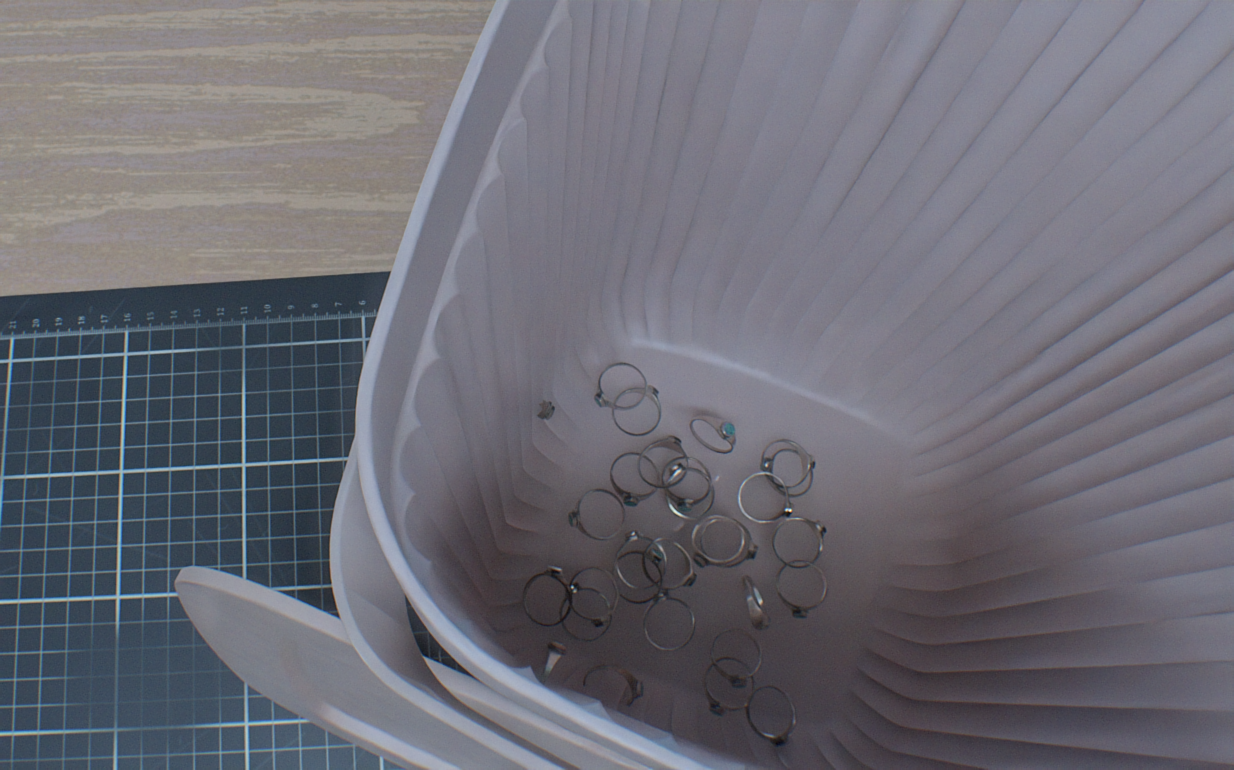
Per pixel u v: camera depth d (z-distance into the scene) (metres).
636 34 0.305
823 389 0.474
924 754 0.375
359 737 0.393
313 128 0.525
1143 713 0.271
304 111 0.528
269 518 0.455
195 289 0.492
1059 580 0.346
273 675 0.343
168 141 0.522
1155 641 0.284
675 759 0.142
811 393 0.474
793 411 0.472
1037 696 0.327
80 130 0.524
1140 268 0.335
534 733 0.239
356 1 0.552
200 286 0.492
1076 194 0.328
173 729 0.423
